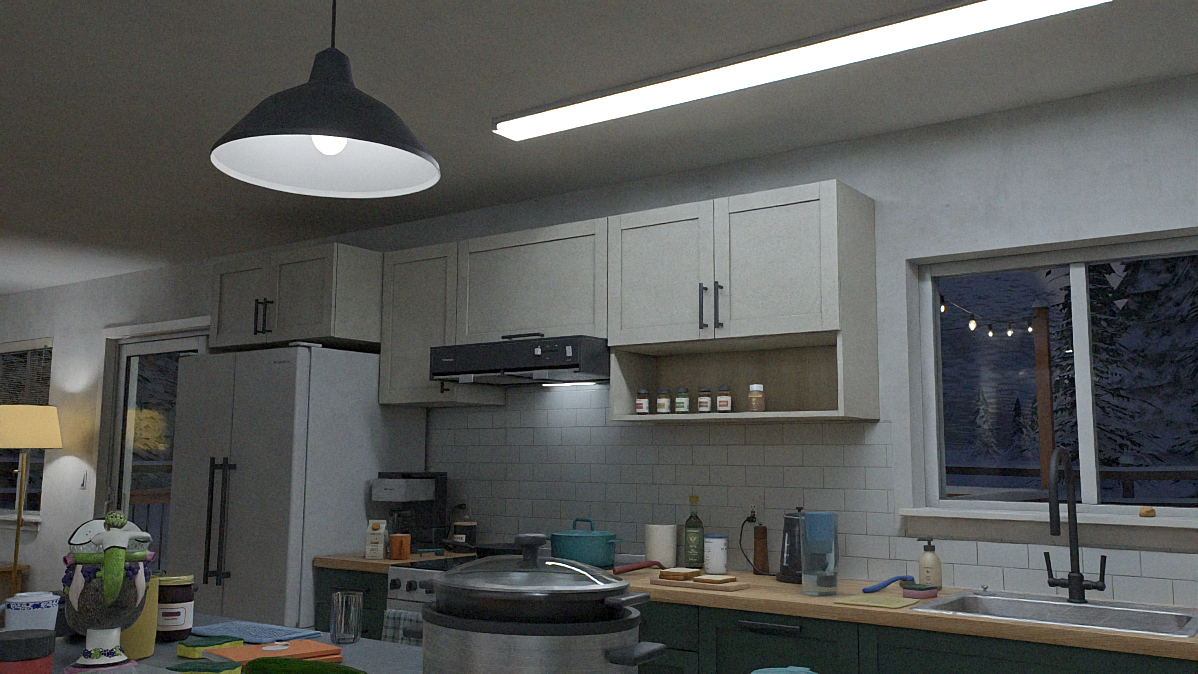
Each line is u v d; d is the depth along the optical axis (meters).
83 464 6.420
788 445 3.624
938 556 3.282
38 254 5.796
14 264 6.105
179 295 5.993
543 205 4.420
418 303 4.354
